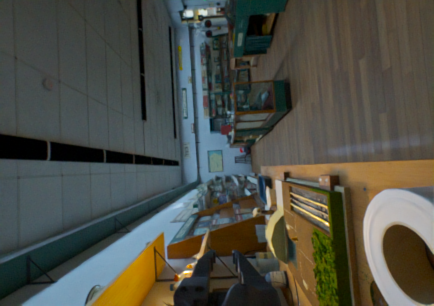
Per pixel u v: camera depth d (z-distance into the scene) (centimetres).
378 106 169.5
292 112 382.1
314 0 266.6
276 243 87.3
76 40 338.3
